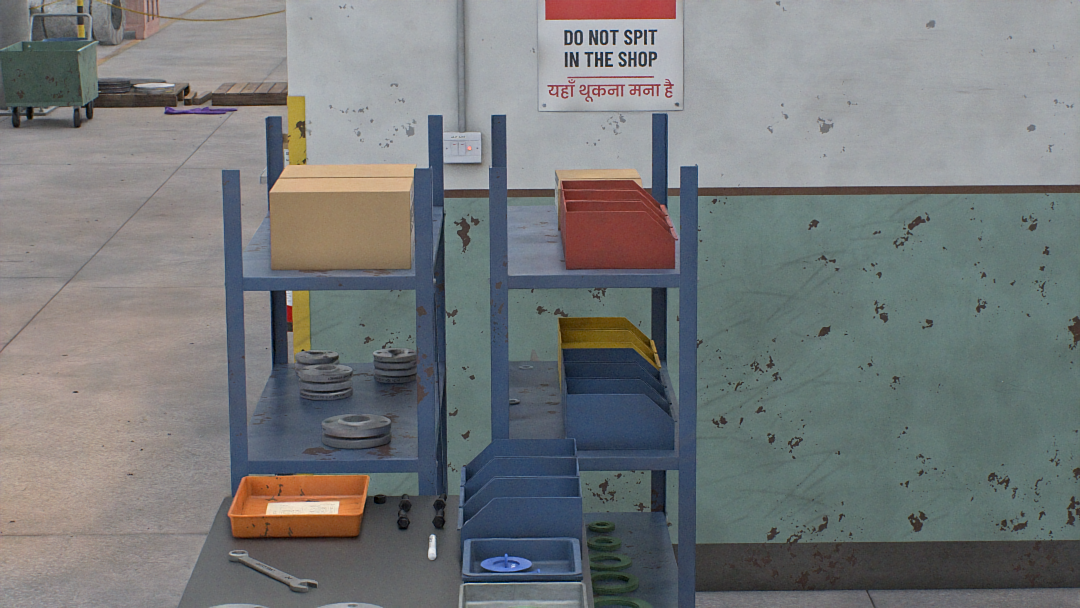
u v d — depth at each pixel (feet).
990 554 24.218
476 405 23.864
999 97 23.381
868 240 23.619
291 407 18.937
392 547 15.892
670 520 24.107
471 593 14.675
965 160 23.488
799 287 23.694
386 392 19.428
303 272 17.262
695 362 17.237
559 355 19.674
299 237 17.311
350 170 18.334
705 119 23.380
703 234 23.585
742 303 23.715
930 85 23.350
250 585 15.104
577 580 14.874
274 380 19.880
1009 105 23.397
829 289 23.702
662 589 18.672
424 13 23.156
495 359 17.209
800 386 23.876
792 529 24.141
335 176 18.016
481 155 23.413
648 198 18.844
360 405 18.990
